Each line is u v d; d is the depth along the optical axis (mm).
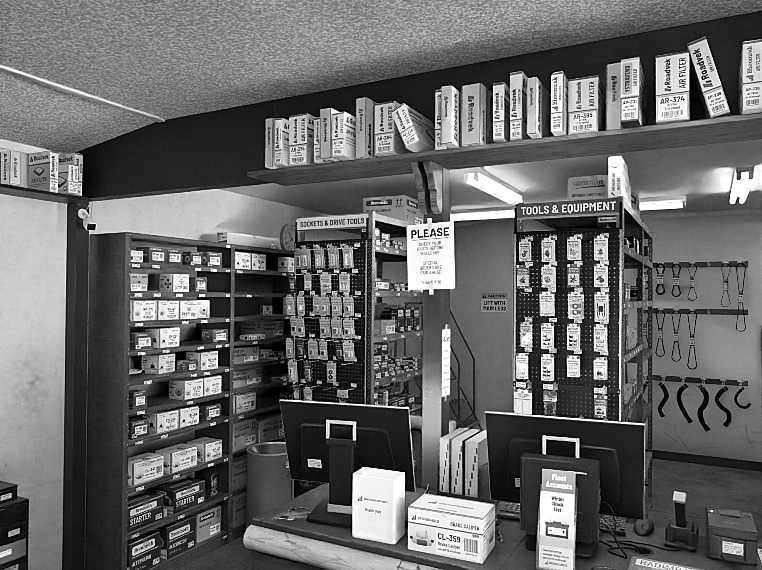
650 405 5207
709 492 5695
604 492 1991
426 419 2562
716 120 1894
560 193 5575
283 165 2641
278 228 5542
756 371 6432
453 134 2242
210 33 2224
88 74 2648
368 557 1945
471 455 2194
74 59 2480
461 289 8006
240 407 4609
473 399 7778
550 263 3553
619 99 2037
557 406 3528
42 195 3395
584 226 4709
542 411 3568
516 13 2050
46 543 3595
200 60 2481
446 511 1903
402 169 2615
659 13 2042
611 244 3401
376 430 2195
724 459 6555
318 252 4153
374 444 2214
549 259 3419
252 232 5225
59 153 3646
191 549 4141
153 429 3915
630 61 1947
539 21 2108
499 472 2133
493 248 7808
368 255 4149
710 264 6636
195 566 4061
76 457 3668
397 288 4582
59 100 2952
